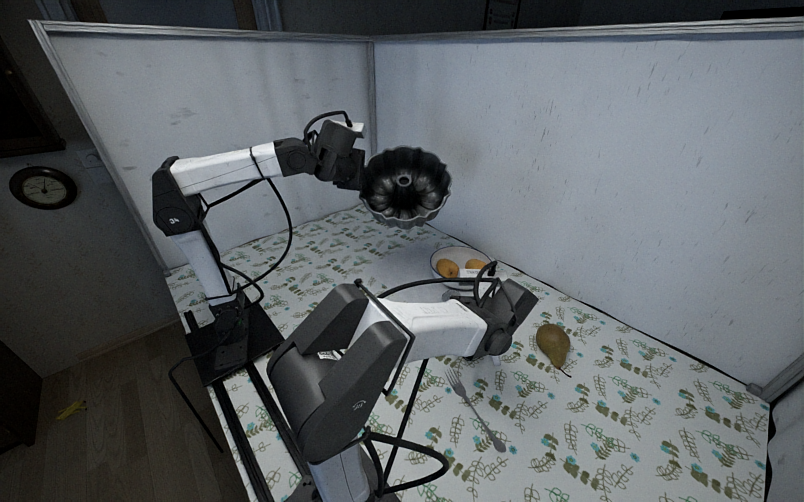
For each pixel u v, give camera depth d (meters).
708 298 0.723
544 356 0.785
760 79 0.548
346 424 0.251
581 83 0.751
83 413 1.496
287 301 0.949
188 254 0.618
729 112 0.589
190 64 0.891
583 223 0.869
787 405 0.634
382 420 0.645
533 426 0.638
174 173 0.528
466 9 2.542
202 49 0.896
